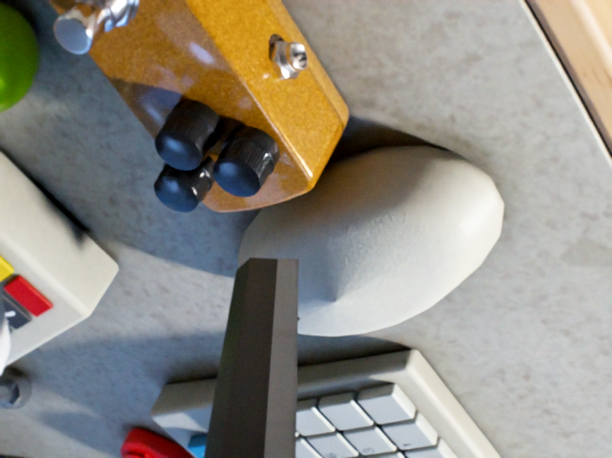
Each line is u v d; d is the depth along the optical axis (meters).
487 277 0.276
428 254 0.236
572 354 0.289
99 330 0.386
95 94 0.275
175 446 0.442
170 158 0.212
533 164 0.237
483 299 0.284
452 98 0.230
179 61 0.207
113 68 0.216
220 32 0.199
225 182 0.212
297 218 0.252
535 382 0.307
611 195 0.235
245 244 0.279
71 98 0.280
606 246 0.249
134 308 0.361
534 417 0.323
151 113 0.223
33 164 0.313
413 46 0.222
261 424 0.082
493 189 0.234
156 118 0.224
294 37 0.225
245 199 0.235
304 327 0.279
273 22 0.218
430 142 0.244
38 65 0.256
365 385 0.322
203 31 0.198
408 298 0.250
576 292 0.267
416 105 0.236
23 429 0.513
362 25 0.223
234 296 0.112
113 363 0.405
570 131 0.225
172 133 0.206
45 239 0.314
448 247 0.234
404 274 0.242
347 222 0.239
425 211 0.230
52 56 0.269
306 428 0.343
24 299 0.315
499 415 0.330
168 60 0.208
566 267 0.261
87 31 0.184
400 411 0.317
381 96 0.238
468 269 0.246
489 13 0.208
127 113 0.277
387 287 0.247
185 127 0.206
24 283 0.310
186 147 0.207
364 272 0.245
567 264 0.260
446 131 0.239
